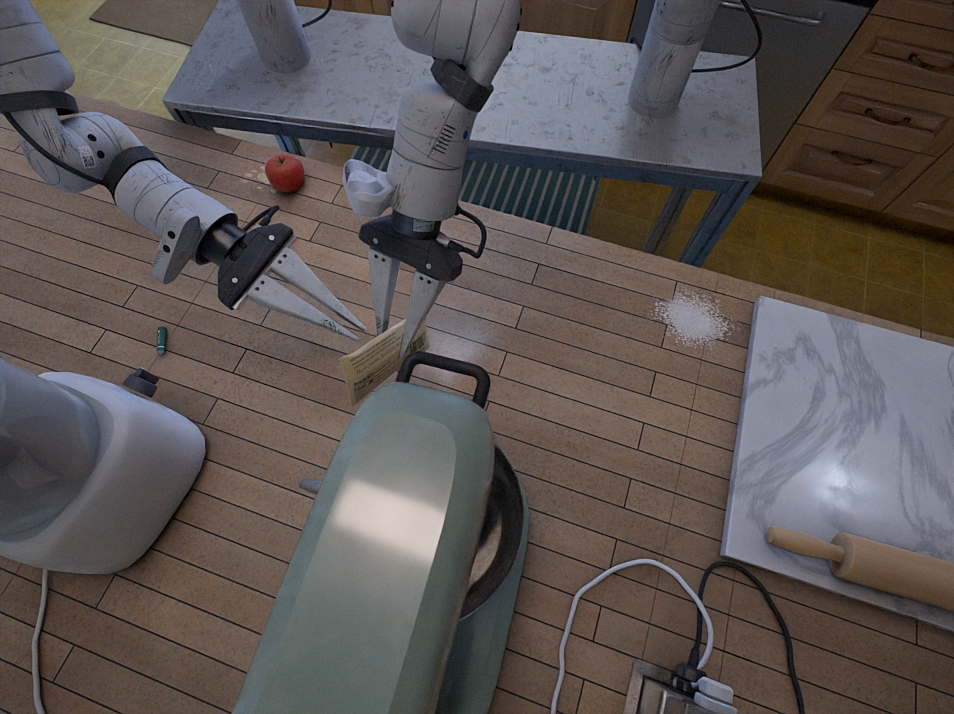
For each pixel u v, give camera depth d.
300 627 0.337
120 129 0.594
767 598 0.656
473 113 0.467
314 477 0.719
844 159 1.732
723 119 0.946
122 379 0.775
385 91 0.971
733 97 0.968
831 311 0.826
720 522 0.697
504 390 0.770
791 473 0.704
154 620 0.648
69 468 0.565
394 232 0.547
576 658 0.633
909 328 0.814
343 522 0.363
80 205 0.903
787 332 0.788
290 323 0.813
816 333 0.788
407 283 0.843
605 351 0.796
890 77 1.494
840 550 0.631
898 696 0.619
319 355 0.792
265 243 0.614
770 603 0.653
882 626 0.648
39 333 0.805
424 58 1.007
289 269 0.624
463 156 0.497
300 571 0.353
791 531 0.639
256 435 0.742
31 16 0.517
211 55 1.008
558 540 0.687
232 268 0.597
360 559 0.353
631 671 0.628
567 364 0.787
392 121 0.941
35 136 0.540
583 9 1.611
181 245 0.555
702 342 0.803
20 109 0.527
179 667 0.628
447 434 0.388
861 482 0.699
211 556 0.678
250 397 0.765
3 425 0.584
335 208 0.903
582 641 0.640
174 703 0.613
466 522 0.374
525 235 0.882
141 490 0.617
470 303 0.829
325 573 0.350
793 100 1.639
